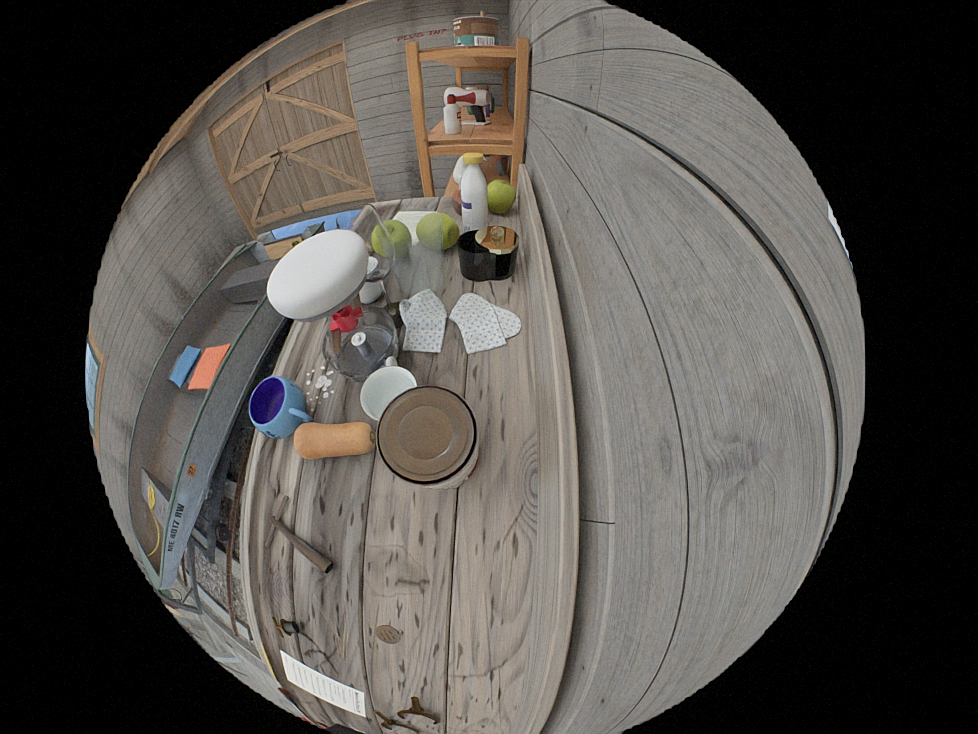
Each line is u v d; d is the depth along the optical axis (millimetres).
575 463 249
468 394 417
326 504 332
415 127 634
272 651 156
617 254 210
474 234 517
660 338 153
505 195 602
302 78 825
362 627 242
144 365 1140
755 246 62
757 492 57
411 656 217
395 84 1163
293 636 200
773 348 59
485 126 838
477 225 541
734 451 79
